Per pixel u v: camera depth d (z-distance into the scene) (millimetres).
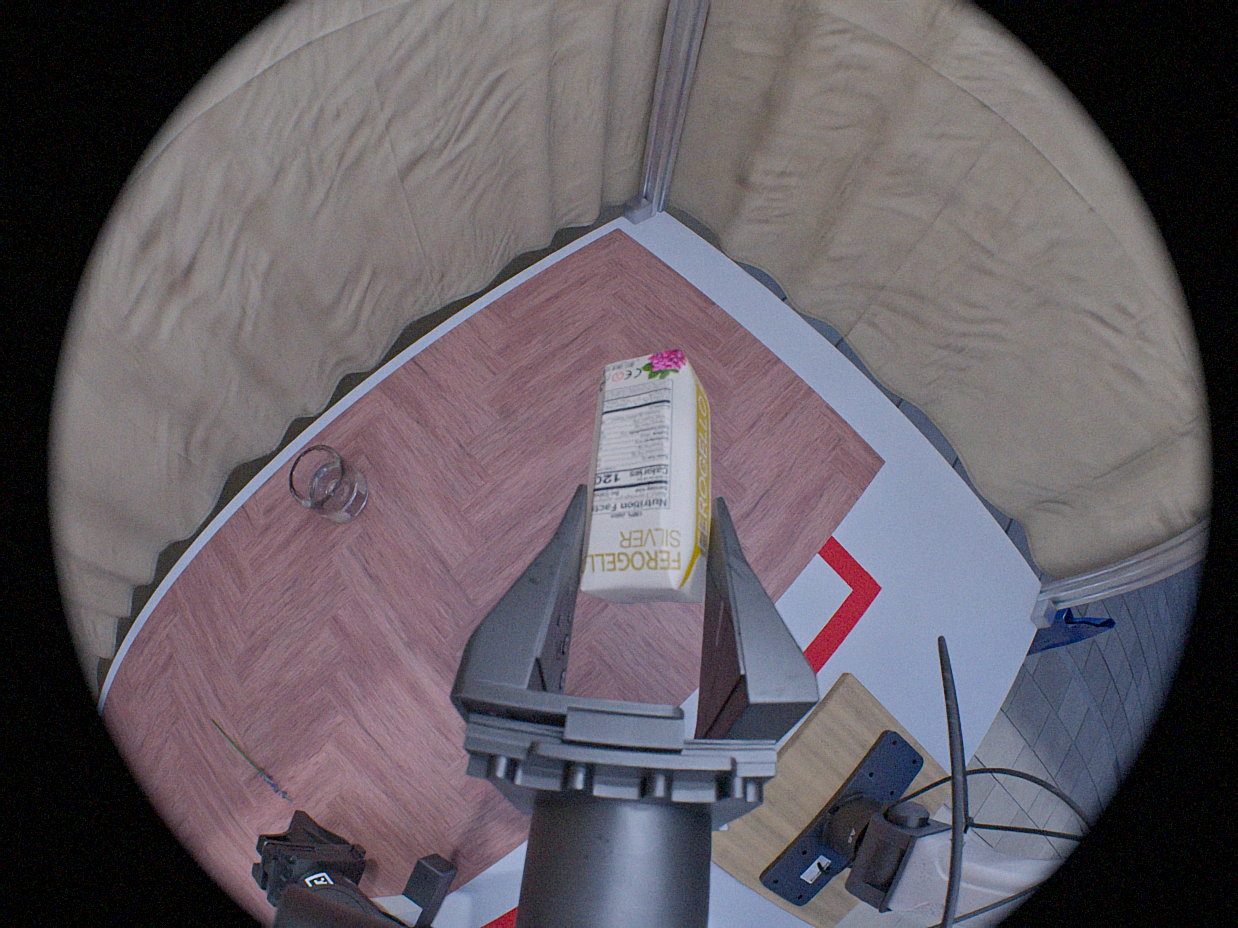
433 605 398
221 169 187
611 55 358
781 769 362
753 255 564
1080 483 366
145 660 313
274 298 318
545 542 429
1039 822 975
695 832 105
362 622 383
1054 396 352
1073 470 364
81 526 219
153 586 435
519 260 680
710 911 316
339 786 322
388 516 420
